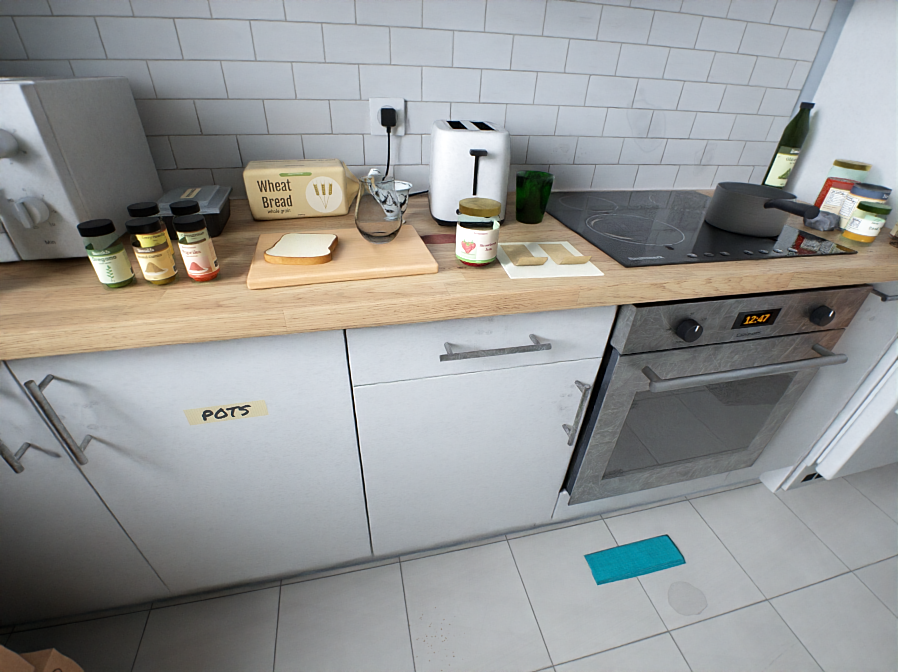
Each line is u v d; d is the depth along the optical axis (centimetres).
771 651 99.4
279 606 105.5
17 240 62.1
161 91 86.6
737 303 75.6
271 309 56.3
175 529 81.4
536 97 104.7
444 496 95.4
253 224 85.8
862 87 106.8
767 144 127.3
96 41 79.6
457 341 70.9
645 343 75.9
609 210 102.2
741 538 125.3
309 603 106.4
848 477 146.1
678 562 118.3
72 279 62.0
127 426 65.3
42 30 76.6
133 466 70.1
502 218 88.5
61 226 62.6
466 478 93.4
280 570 97.5
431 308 61.3
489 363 75.4
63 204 61.0
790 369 81.3
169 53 83.4
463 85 99.5
